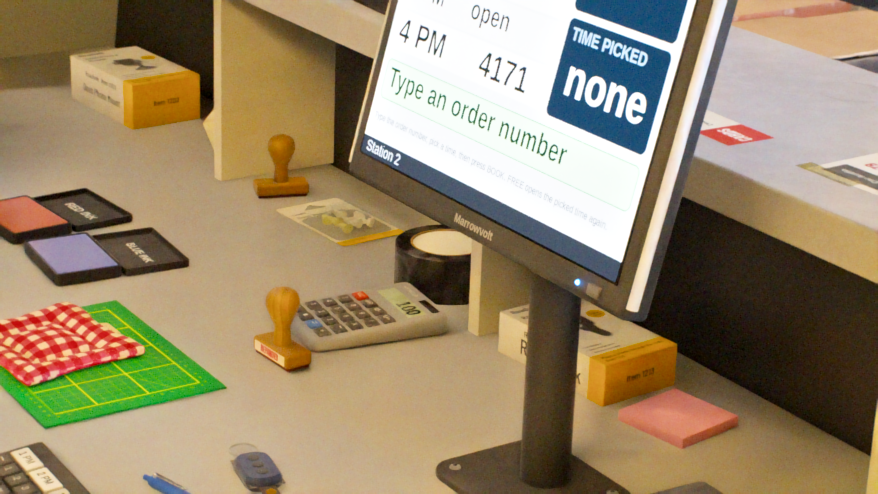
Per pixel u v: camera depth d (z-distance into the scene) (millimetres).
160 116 2585
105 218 2241
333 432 1752
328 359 1901
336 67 2451
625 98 1413
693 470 1707
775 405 1839
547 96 1483
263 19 2348
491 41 1542
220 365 1878
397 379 1863
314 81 2414
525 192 1493
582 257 1436
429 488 1658
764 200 1551
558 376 1613
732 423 1786
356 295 2006
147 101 2566
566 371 1615
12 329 1913
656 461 1721
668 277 1964
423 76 1609
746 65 1884
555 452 1637
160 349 1901
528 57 1504
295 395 1821
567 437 1639
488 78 1541
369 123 1665
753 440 1767
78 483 1594
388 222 2270
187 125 2593
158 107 2579
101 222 2214
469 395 1835
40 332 1893
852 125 1709
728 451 1744
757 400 1847
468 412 1800
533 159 1489
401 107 1630
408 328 1947
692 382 1880
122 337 1893
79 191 2315
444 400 1823
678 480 1688
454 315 2015
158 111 2581
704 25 1359
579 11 1462
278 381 1849
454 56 1578
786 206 1531
